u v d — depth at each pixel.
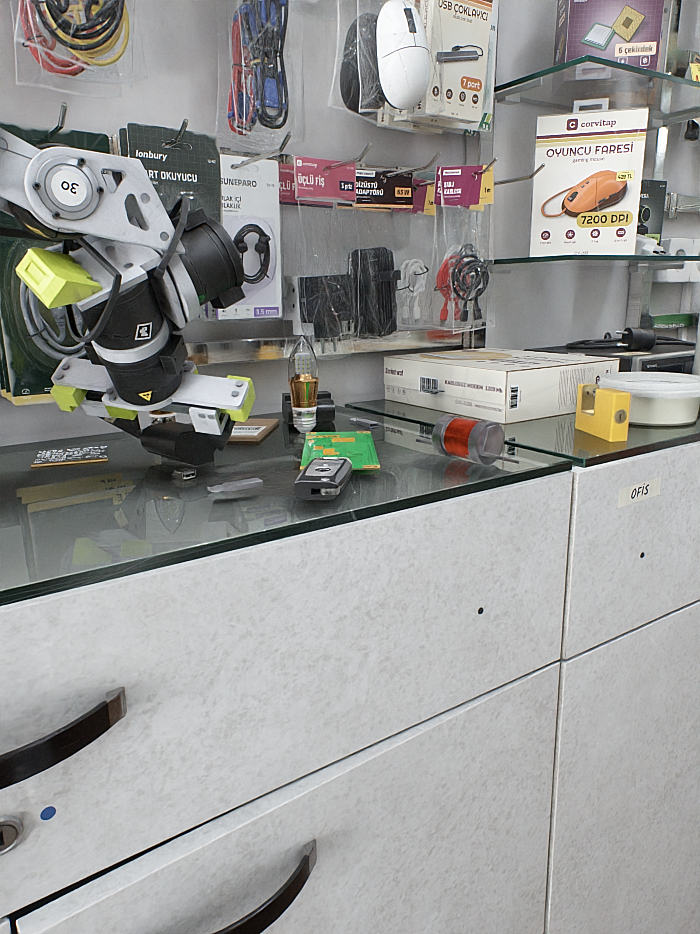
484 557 0.590
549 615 0.658
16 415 0.759
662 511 0.727
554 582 0.652
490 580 0.600
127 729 0.434
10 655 0.385
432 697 0.588
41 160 0.420
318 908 0.545
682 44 1.254
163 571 0.427
